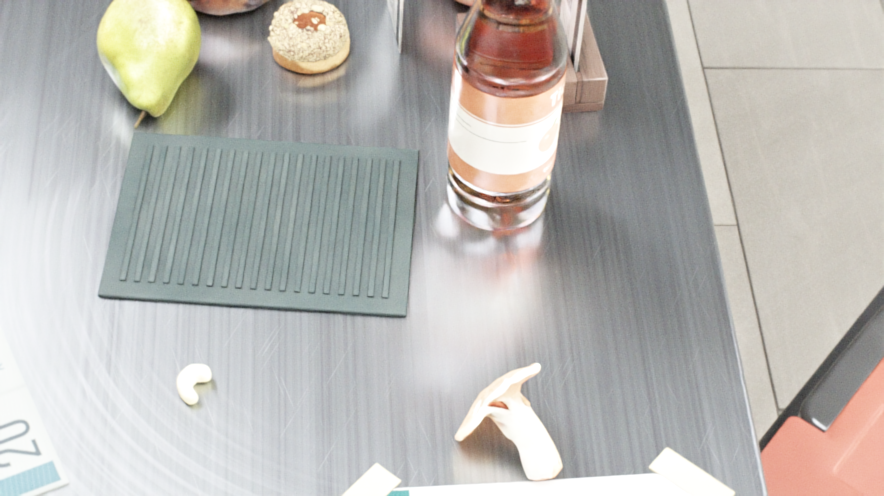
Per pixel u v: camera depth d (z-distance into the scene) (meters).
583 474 1.018
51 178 1.146
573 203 1.154
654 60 1.246
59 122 1.179
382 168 1.160
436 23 1.260
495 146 1.073
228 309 1.083
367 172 1.157
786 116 2.535
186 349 1.062
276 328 1.075
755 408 2.195
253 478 1.005
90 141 1.169
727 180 2.448
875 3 2.708
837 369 1.596
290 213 1.130
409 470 1.014
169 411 1.032
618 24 1.269
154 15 1.162
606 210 1.151
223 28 1.246
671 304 1.103
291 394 1.044
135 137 1.169
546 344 1.078
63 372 1.046
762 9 2.683
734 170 2.460
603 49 1.251
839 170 2.471
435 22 1.260
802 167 2.470
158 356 1.057
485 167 1.088
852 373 1.594
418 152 1.173
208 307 1.083
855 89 2.581
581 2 1.157
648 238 1.137
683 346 1.082
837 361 1.605
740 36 2.640
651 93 1.224
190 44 1.174
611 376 1.065
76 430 1.019
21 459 1.002
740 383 1.066
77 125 1.178
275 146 1.170
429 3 1.273
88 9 1.253
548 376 1.062
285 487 1.002
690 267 1.123
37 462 1.002
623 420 1.044
